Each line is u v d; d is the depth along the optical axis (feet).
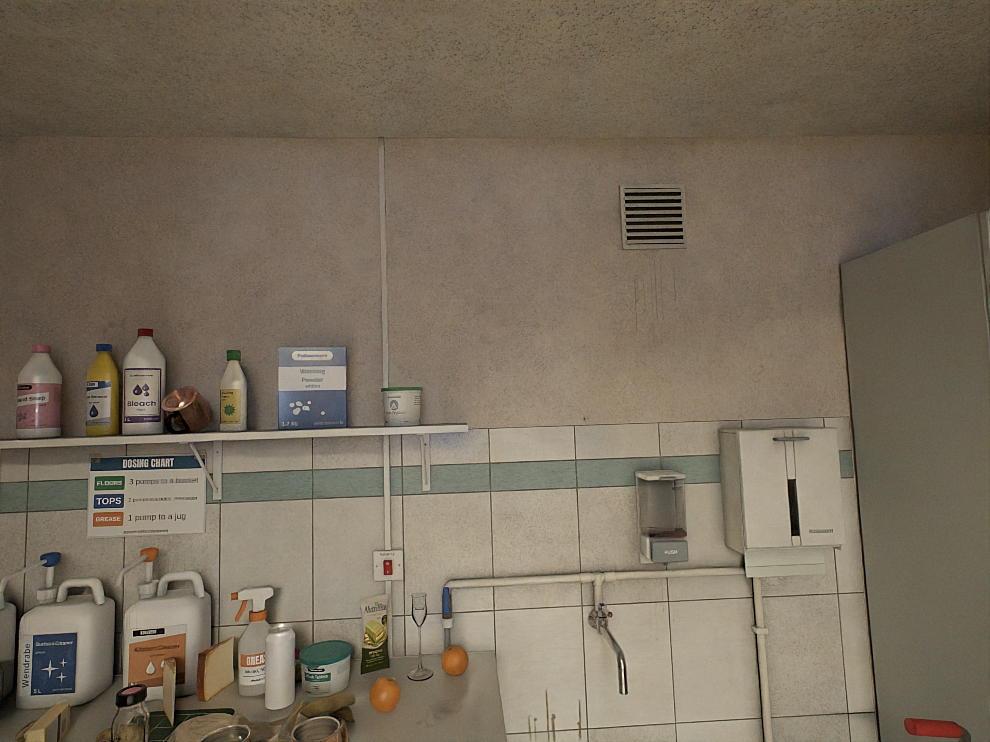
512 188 5.555
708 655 5.293
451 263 5.462
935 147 5.853
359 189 5.463
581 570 5.282
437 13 3.826
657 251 5.594
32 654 4.472
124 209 5.315
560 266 5.524
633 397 5.467
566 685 5.196
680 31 4.094
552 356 5.451
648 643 5.266
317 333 5.334
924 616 4.753
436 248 5.464
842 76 4.744
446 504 5.254
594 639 5.239
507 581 5.144
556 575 5.199
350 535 5.183
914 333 4.760
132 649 4.501
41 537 5.027
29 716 4.360
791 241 5.685
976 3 3.942
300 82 4.566
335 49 4.169
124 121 5.094
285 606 5.102
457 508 5.257
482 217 5.515
